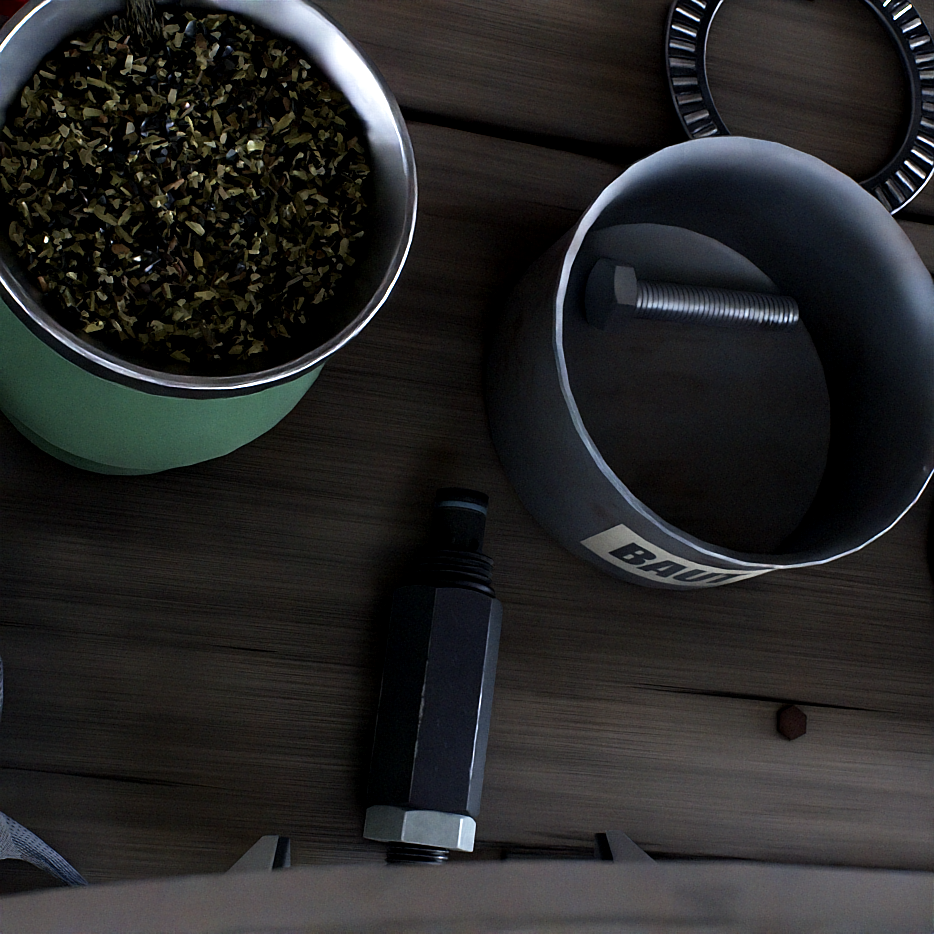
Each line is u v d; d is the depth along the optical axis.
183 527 0.390
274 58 0.307
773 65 0.470
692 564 0.387
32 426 0.333
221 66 0.299
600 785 0.410
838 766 0.432
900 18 0.480
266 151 0.301
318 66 0.307
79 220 0.289
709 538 0.430
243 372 0.285
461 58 0.439
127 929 0.059
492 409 0.413
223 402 0.312
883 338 0.422
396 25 0.434
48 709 0.373
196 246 0.291
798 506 0.441
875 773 0.435
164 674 0.382
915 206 0.477
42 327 0.275
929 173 0.473
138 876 0.372
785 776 0.427
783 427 0.444
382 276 0.296
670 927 0.057
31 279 0.283
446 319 0.422
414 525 0.408
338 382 0.409
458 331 0.422
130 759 0.376
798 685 0.433
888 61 0.483
